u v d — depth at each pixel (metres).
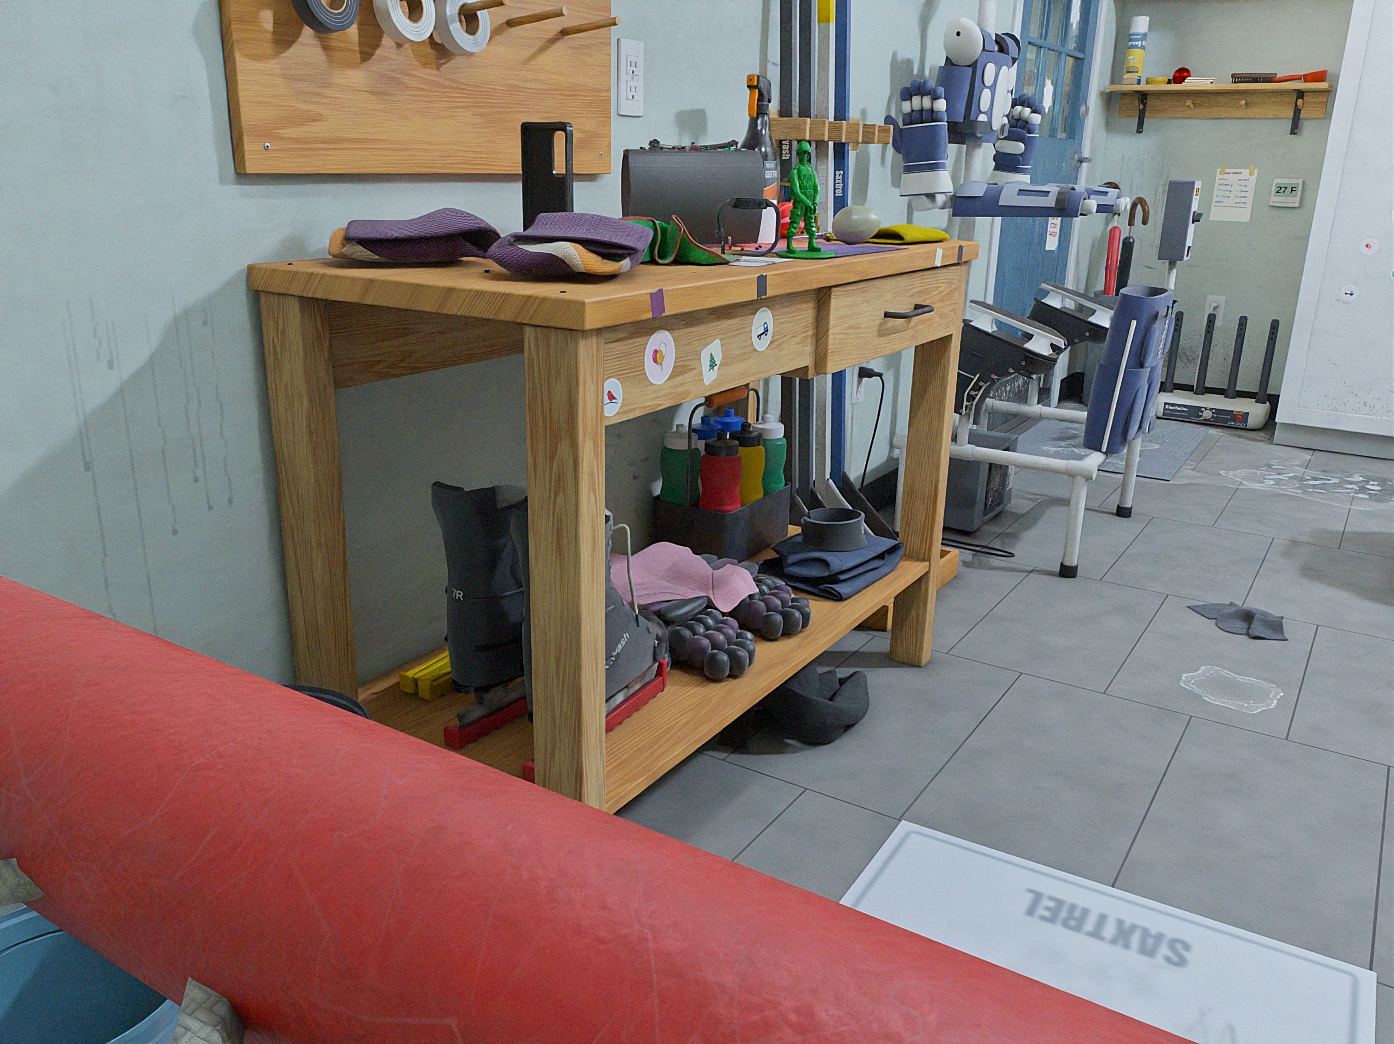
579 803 0.101
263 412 1.367
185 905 0.099
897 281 1.708
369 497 1.537
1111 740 1.913
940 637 2.312
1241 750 1.890
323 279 1.239
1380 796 1.760
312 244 1.382
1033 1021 0.074
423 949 0.087
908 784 1.764
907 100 2.561
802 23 2.223
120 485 1.228
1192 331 4.476
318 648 1.429
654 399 1.238
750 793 1.729
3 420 1.112
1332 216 3.684
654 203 1.612
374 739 0.109
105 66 1.132
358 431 1.499
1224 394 4.468
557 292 1.101
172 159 1.210
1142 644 2.300
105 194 1.156
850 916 0.086
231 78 1.237
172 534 1.293
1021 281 3.886
